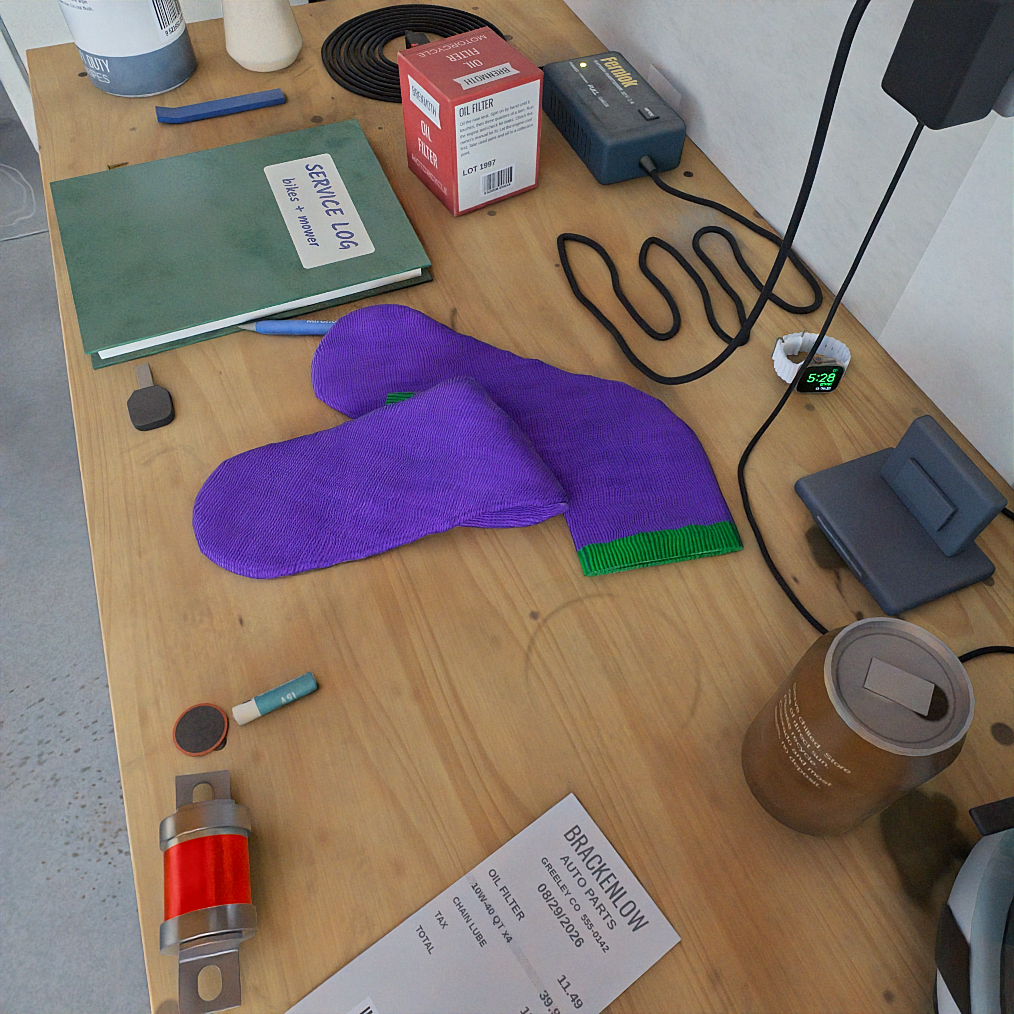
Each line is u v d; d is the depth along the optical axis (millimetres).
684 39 698
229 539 475
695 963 362
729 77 656
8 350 1807
